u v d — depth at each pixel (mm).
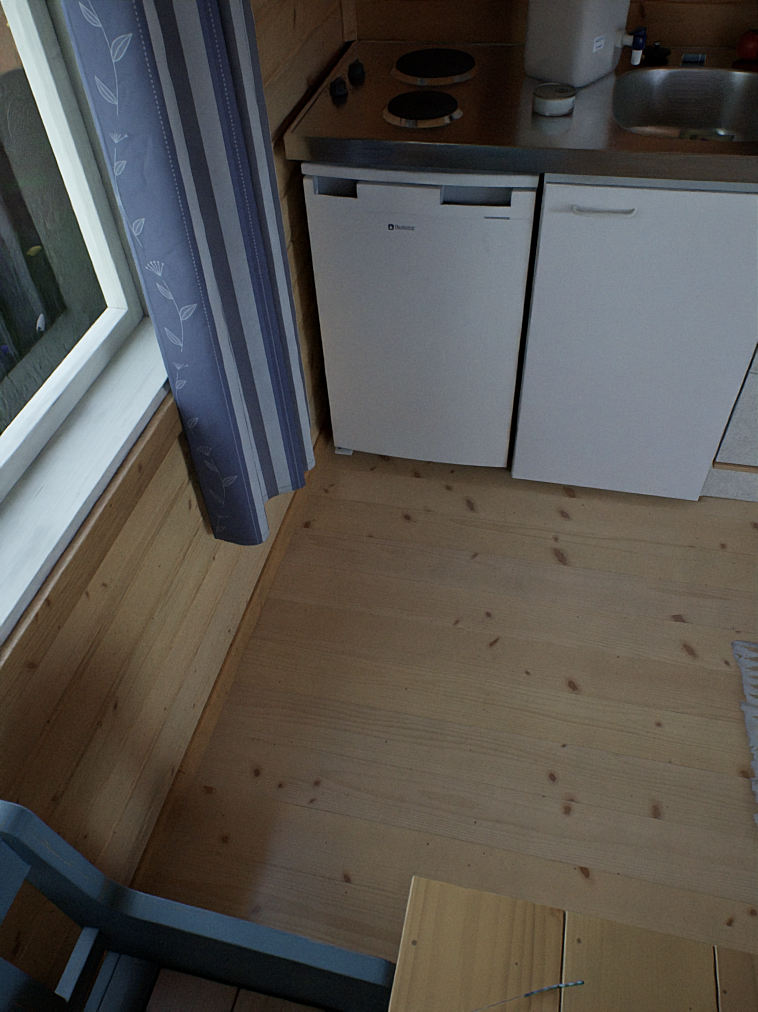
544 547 1948
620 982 663
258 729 1640
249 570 1772
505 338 1785
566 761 1563
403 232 1640
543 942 686
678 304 1619
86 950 860
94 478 1103
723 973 665
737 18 1741
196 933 785
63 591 1019
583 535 1970
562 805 1503
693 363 1711
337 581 1902
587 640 1756
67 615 1035
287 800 1532
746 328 1624
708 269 1551
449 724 1629
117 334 1308
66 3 857
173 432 1266
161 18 949
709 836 1453
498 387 1890
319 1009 906
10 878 690
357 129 1554
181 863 1459
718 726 1601
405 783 1546
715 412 1791
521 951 682
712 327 1639
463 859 1442
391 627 1803
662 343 1693
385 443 2103
